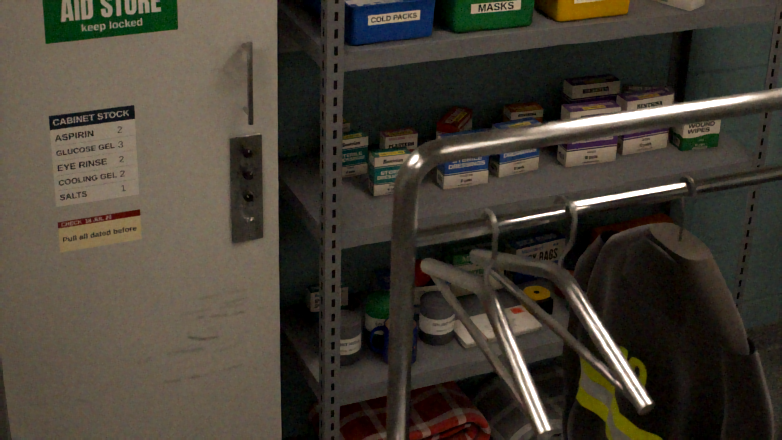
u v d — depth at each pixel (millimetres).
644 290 2064
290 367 3722
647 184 3475
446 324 3485
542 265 1987
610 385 2231
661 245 2042
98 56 2717
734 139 4126
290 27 3101
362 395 3334
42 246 2829
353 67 2952
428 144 1775
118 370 3035
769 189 4282
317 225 3139
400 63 3001
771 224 4351
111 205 2864
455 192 3330
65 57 2686
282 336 3527
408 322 1862
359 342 3396
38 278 2854
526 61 3664
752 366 1933
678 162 3569
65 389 2992
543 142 1841
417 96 3554
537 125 1842
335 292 3169
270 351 3203
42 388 2965
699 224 4205
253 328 3154
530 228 3907
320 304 3199
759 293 4458
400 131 3454
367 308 3465
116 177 2842
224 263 3048
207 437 3221
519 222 1883
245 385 3210
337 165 3031
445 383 3770
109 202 2859
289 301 3633
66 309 2914
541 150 3578
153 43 2760
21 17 2613
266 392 3246
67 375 2980
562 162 3507
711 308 1971
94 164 2808
